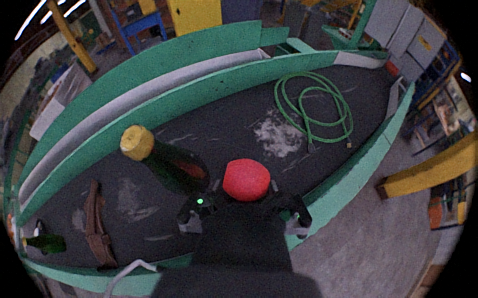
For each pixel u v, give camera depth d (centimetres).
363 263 65.6
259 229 8.0
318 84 37.1
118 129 25.8
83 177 26.1
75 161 22.8
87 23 355.4
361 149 26.8
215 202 14.2
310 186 24.9
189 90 28.4
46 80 132.8
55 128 28.8
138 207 23.7
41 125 79.2
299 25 112.5
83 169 26.9
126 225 21.8
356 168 19.6
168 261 18.9
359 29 30.8
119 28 100.8
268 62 31.0
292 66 35.8
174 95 27.5
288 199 15.6
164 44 37.5
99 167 27.5
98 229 20.2
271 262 5.5
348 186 18.4
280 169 26.7
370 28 25.5
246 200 19.3
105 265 16.2
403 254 50.1
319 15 89.0
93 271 12.9
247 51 56.0
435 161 30.4
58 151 34.3
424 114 140.6
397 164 105.4
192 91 29.1
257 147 28.8
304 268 75.6
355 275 61.5
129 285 11.3
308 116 31.9
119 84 39.6
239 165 20.2
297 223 11.6
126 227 21.6
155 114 29.0
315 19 96.4
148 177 26.6
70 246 15.6
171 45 39.2
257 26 45.7
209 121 31.9
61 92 95.9
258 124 31.2
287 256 6.7
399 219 75.3
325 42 227.1
